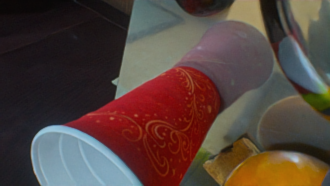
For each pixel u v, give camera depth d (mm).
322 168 164
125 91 267
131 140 140
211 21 195
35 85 835
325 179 120
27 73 861
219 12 185
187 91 188
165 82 190
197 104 187
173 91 183
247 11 180
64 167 180
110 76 943
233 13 185
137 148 139
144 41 231
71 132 131
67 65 931
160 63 232
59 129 135
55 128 137
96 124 142
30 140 701
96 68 955
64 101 817
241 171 176
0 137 687
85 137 128
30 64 892
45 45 977
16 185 615
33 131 722
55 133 159
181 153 161
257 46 187
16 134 704
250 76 198
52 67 907
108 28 1149
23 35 982
